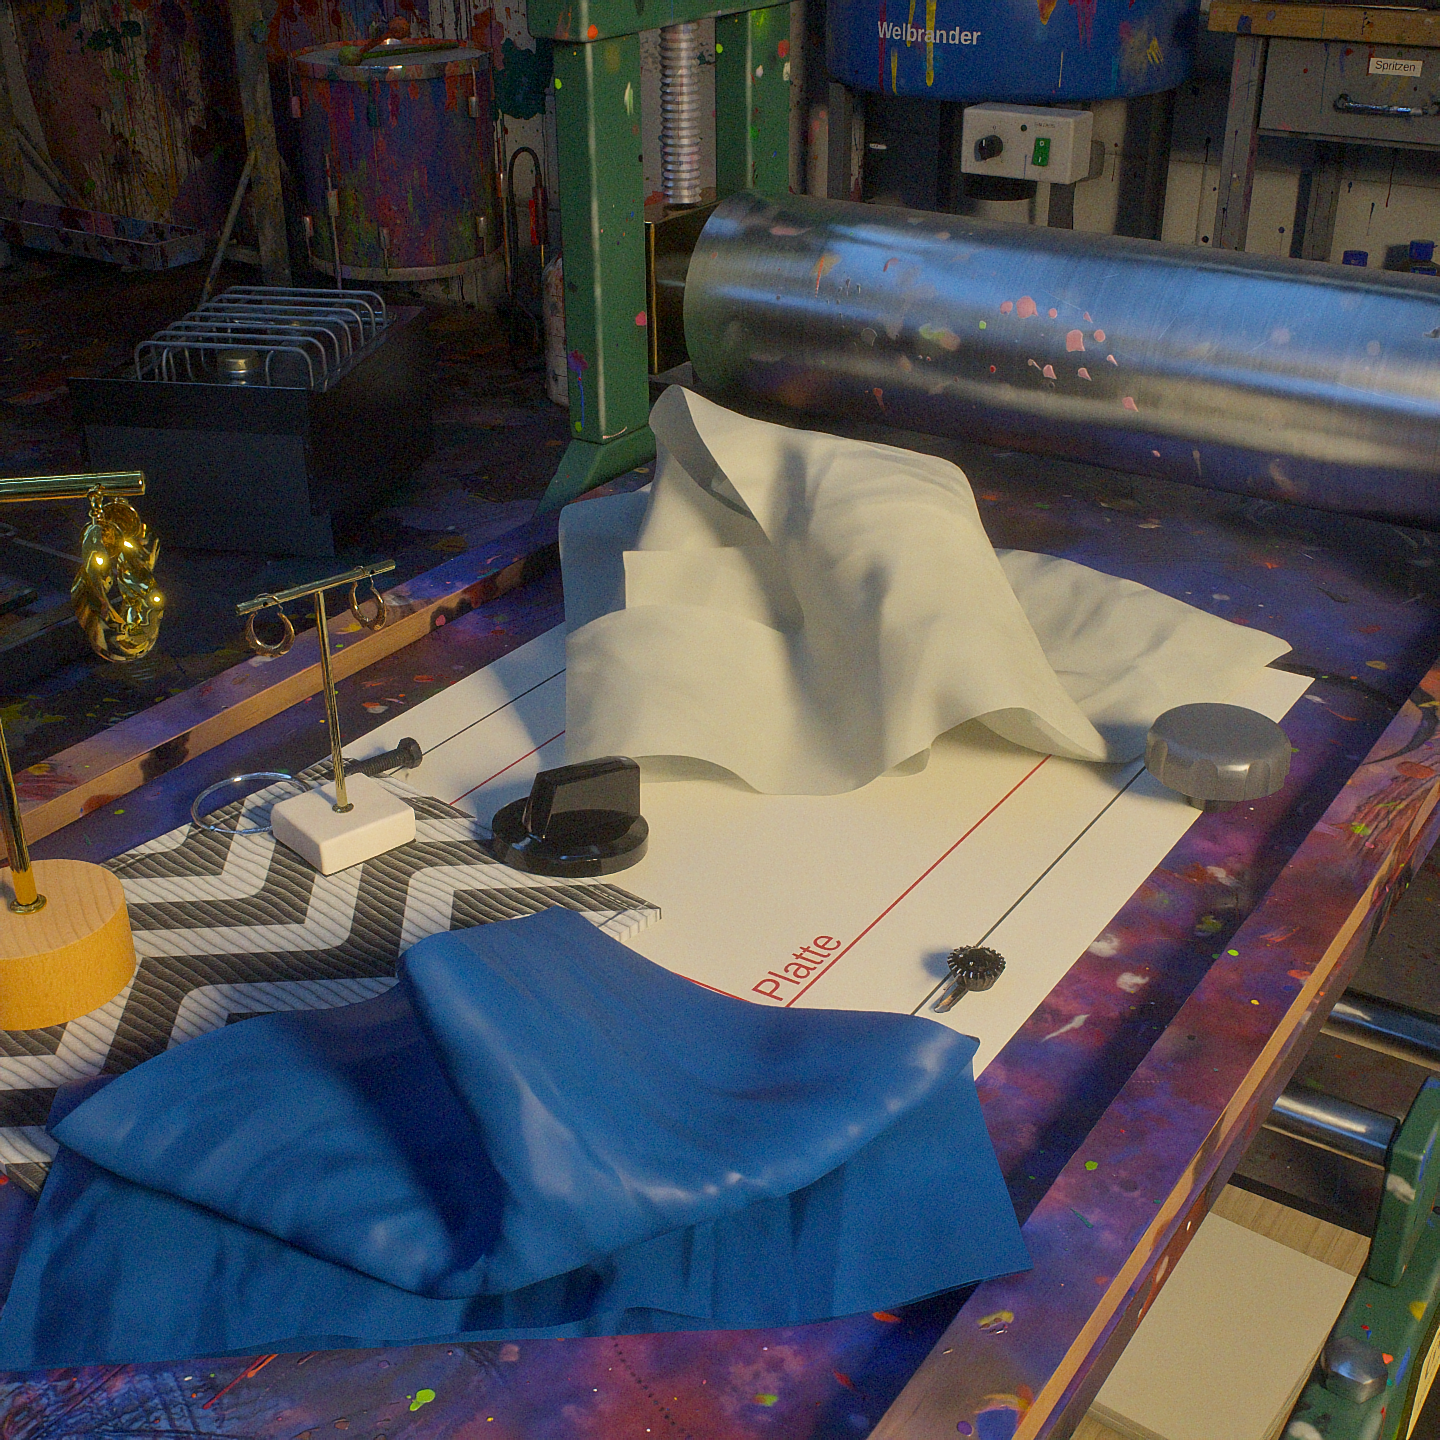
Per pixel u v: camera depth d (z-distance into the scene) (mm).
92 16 4734
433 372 3967
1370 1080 1831
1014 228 818
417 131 3705
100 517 461
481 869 575
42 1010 501
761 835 599
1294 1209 1392
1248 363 740
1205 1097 462
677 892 569
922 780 630
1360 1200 1679
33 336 4240
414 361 3368
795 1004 518
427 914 552
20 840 502
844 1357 404
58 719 2543
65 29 4808
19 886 508
